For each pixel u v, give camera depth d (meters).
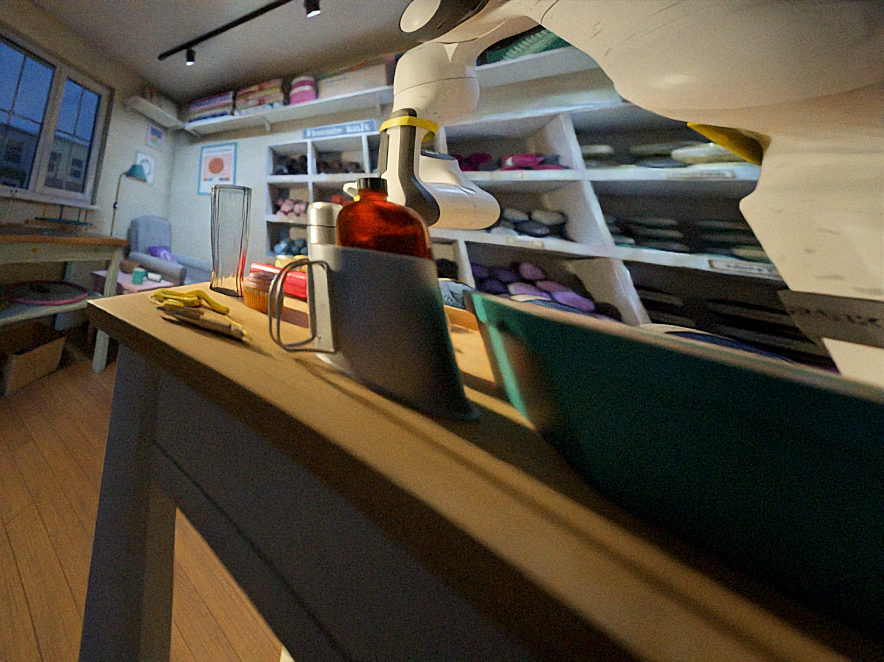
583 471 0.194
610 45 0.392
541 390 0.211
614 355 0.187
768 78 0.293
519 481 0.176
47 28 2.146
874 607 0.162
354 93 1.977
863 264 0.298
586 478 0.194
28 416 1.212
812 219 0.311
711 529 0.174
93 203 2.418
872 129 0.315
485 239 1.401
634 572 0.148
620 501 0.184
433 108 0.570
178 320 0.311
